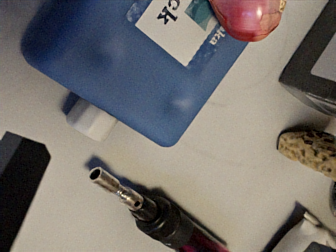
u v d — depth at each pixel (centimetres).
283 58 33.5
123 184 30.0
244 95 32.8
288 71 33.5
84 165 28.1
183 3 24.4
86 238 29.9
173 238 30.5
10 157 8.7
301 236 38.2
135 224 31.6
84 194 28.7
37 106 25.4
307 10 33.2
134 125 25.4
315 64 32.3
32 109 25.3
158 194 31.8
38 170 8.9
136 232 31.9
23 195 8.0
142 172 30.5
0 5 22.9
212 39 26.1
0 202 7.6
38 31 23.3
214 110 31.9
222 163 33.9
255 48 31.9
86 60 22.6
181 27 24.8
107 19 22.5
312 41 33.3
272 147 36.0
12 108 24.7
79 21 22.0
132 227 31.5
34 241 28.1
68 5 22.7
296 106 35.9
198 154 32.4
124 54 23.5
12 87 24.4
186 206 33.5
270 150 36.0
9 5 23.1
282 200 38.7
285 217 39.7
